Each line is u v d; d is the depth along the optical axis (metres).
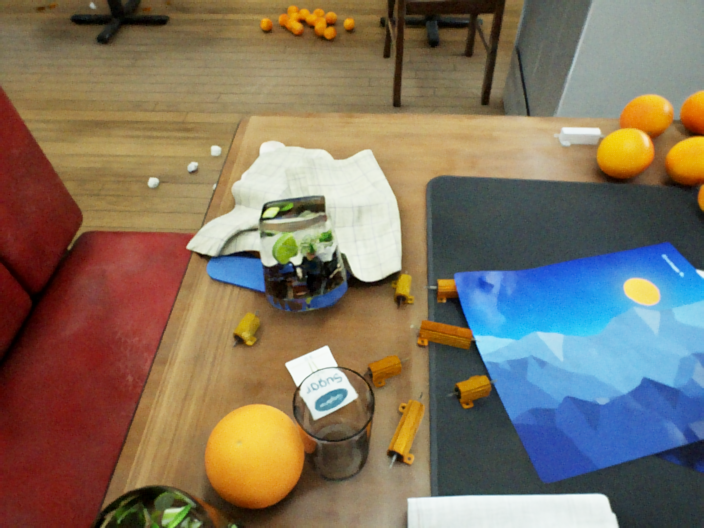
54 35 2.784
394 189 0.672
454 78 2.401
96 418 0.776
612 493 0.406
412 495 0.411
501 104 2.239
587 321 0.518
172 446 0.441
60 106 2.278
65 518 0.683
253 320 0.513
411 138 0.751
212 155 2.010
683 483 0.410
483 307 0.521
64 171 1.953
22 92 2.367
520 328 0.513
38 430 0.766
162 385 0.481
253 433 0.366
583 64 1.223
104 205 1.815
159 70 2.493
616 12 1.129
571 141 0.733
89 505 0.694
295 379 0.482
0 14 2.992
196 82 2.407
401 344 0.509
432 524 0.380
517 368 0.483
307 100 2.283
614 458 0.424
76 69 2.513
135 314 0.911
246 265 0.577
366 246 0.589
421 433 0.446
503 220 0.623
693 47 1.159
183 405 0.467
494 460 0.425
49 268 0.941
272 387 0.478
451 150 0.729
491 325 0.511
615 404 0.456
